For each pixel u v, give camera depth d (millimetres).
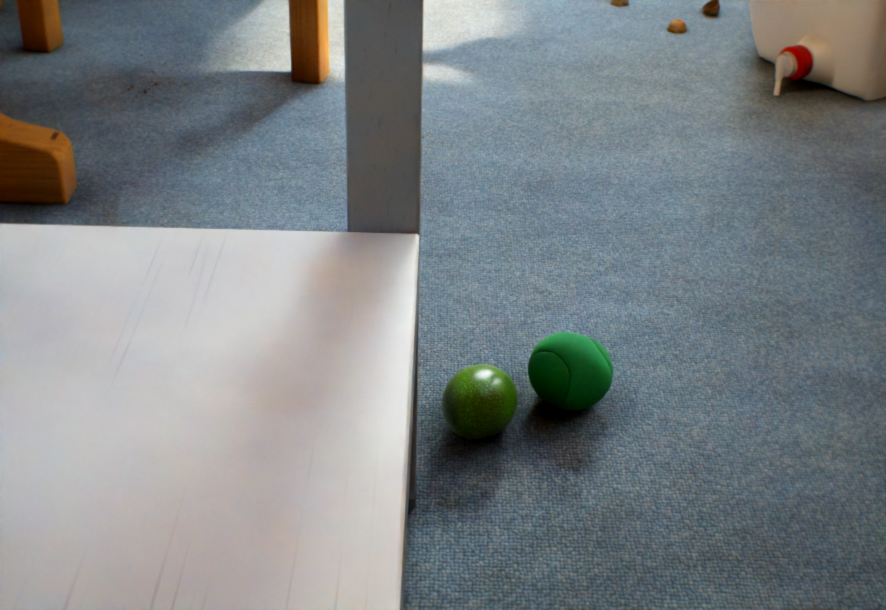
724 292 1235
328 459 614
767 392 1091
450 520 938
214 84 1661
